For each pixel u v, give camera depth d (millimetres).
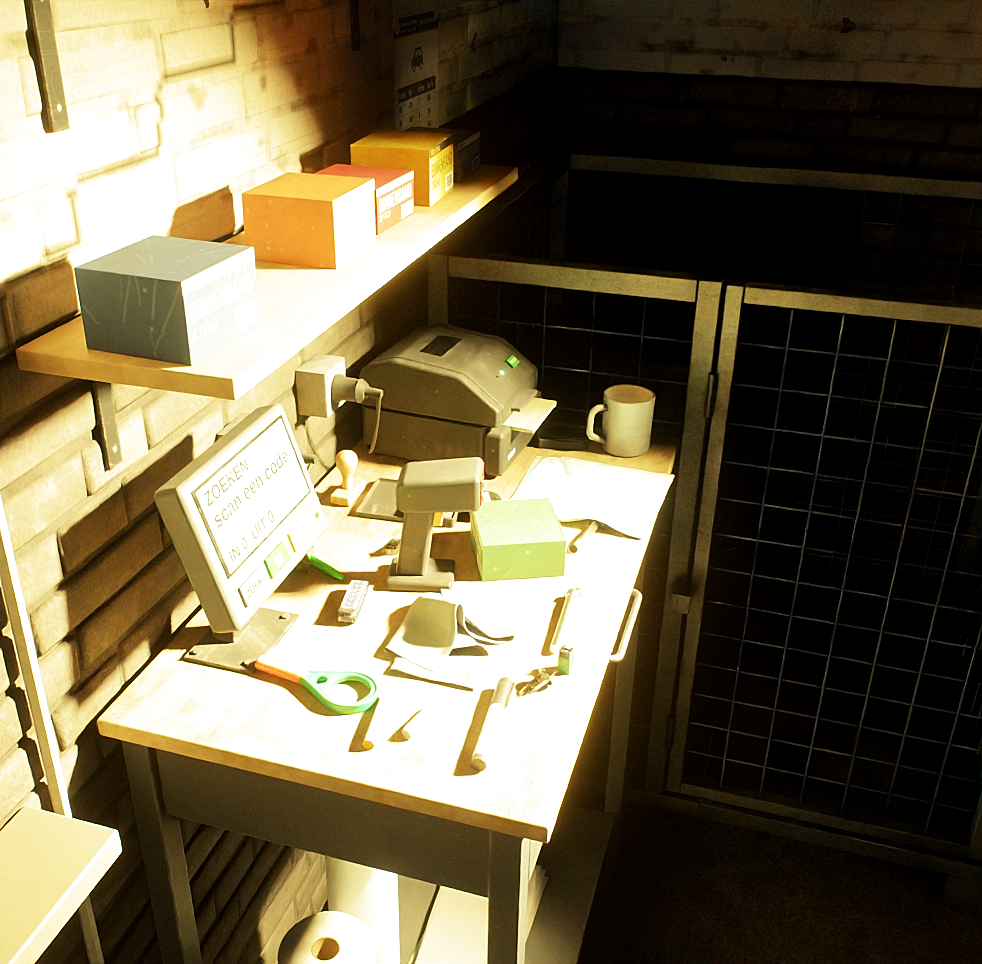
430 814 1063
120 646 1204
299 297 1096
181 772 1196
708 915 2174
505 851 1082
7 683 1024
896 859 2191
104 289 926
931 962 2081
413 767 1093
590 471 1663
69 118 993
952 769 2380
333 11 1478
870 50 2468
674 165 2653
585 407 2324
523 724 1153
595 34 2633
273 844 1700
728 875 2265
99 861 1018
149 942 1371
